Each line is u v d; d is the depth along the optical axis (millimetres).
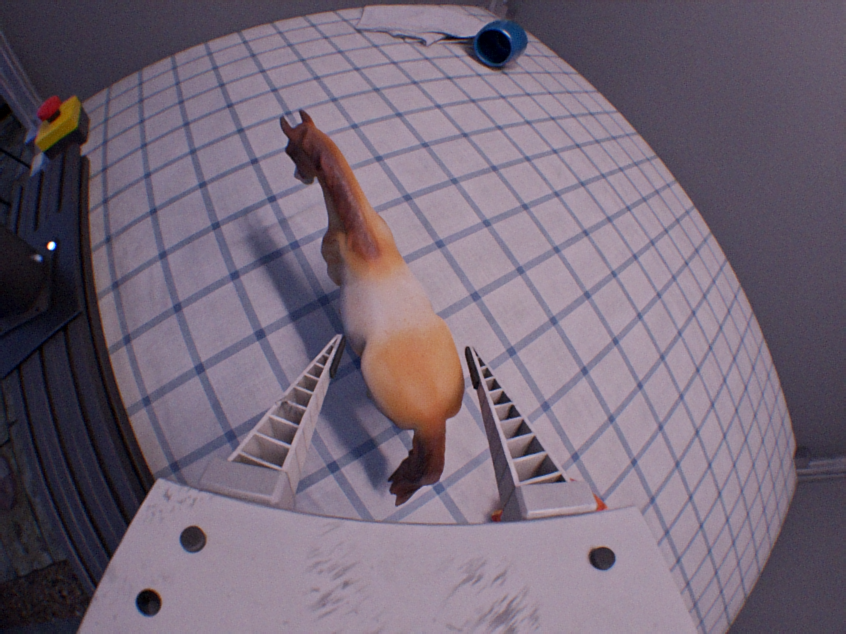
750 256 419
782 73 207
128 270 235
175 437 210
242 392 236
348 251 158
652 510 283
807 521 280
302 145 141
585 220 378
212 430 221
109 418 173
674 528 282
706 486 310
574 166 409
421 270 303
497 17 556
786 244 342
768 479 350
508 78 451
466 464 260
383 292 158
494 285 316
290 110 331
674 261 409
